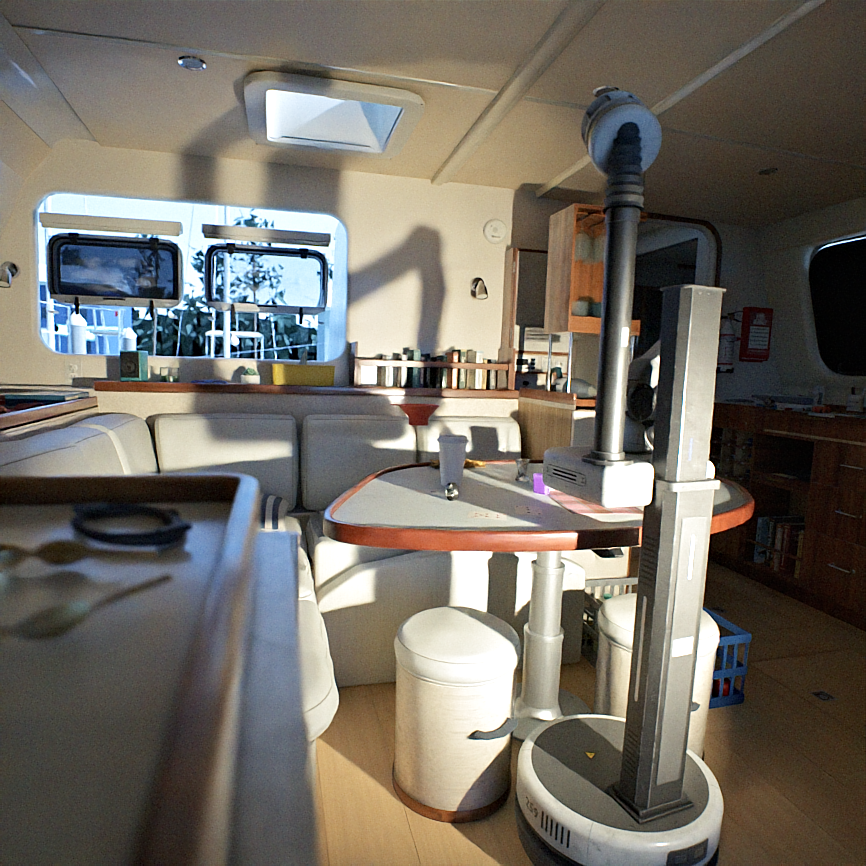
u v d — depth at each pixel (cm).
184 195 252.8
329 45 166.5
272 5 148.3
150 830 13.5
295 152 247.4
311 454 241.5
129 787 18.1
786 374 334.0
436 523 128.1
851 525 241.5
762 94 180.2
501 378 291.1
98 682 24.0
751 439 303.2
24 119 210.7
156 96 198.5
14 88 194.0
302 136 231.6
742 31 152.8
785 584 282.3
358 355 279.4
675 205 292.8
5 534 43.3
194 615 30.9
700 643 144.1
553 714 173.4
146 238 250.9
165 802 14.3
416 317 283.9
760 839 130.4
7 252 239.1
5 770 18.5
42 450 122.0
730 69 167.4
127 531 45.3
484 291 279.1
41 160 236.9
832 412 280.5
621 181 98.6
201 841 13.3
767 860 124.4
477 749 132.8
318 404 255.9
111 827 16.5
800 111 189.2
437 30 158.1
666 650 106.9
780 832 132.4
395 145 230.0
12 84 191.6
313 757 111.6
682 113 196.2
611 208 100.2
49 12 151.0
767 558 291.7
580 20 147.8
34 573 35.8
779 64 163.0
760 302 330.2
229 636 23.5
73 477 53.0
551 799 115.2
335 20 154.5
